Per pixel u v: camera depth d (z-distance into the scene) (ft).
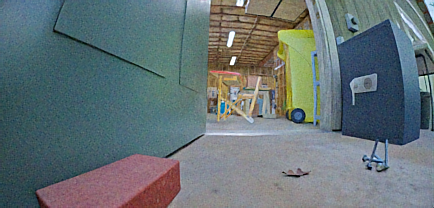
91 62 0.505
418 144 0.909
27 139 0.220
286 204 0.620
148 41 0.922
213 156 1.489
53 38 0.292
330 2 3.135
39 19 0.206
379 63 1.525
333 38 3.052
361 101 2.022
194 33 1.932
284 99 17.981
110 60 0.623
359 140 1.871
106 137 0.620
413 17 3.578
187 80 1.770
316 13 3.183
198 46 2.165
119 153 0.707
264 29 16.175
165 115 1.274
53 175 0.306
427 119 1.646
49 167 0.295
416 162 0.544
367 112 1.875
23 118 0.209
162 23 1.074
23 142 0.203
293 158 1.359
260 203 0.655
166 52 1.203
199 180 0.929
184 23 1.549
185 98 1.762
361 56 1.917
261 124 5.484
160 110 1.185
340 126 3.047
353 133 2.204
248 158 1.427
